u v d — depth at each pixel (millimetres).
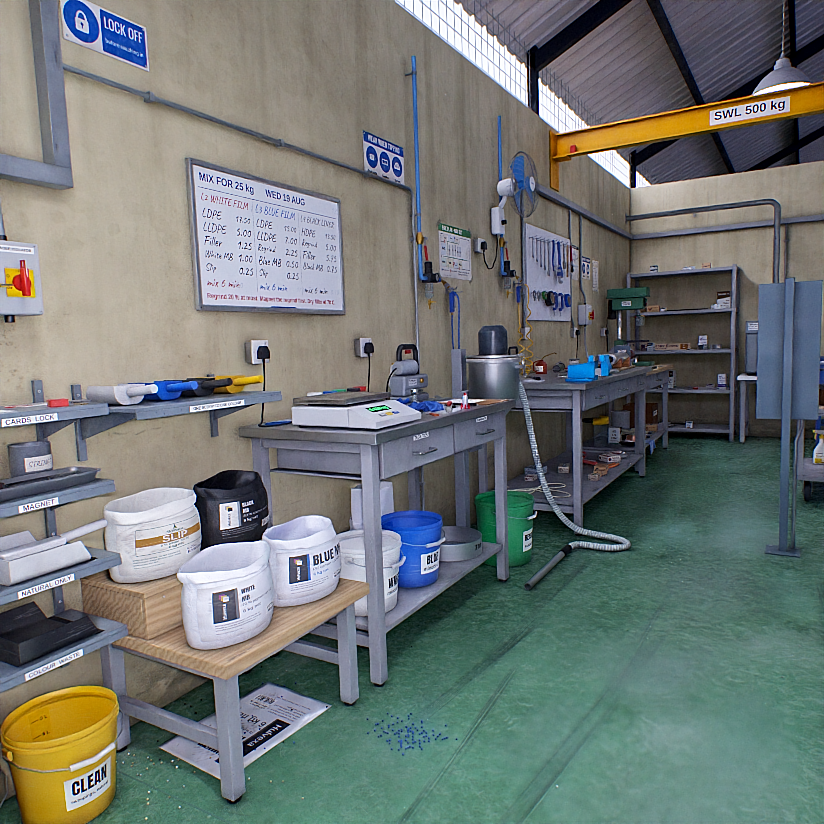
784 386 3386
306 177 2734
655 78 6538
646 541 3742
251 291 2462
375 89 3150
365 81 3078
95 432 1857
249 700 2204
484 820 1616
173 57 2149
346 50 2946
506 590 3088
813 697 2102
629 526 4046
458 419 2614
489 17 4585
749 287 7187
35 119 1772
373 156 3144
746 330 6778
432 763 1841
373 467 2174
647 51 5961
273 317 2585
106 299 1965
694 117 4815
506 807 1658
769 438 7127
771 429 7235
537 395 3925
